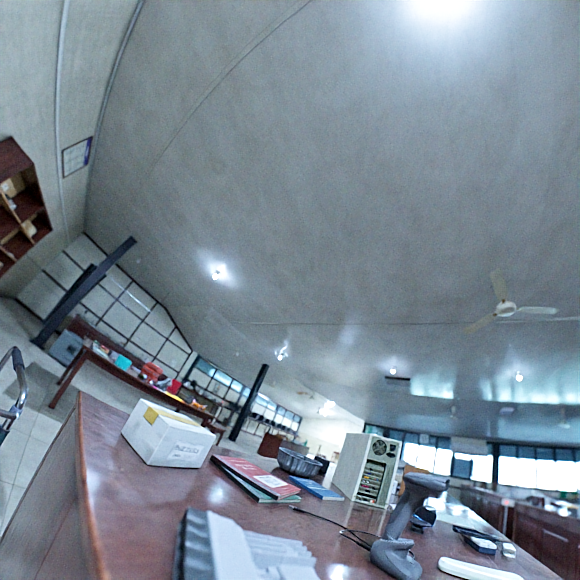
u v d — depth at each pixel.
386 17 0.634
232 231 2.727
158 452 0.355
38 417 1.093
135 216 3.327
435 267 1.900
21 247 2.112
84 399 0.428
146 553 0.124
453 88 0.789
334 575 0.182
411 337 2.978
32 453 0.738
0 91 0.566
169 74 1.268
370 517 0.491
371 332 3.313
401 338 3.106
